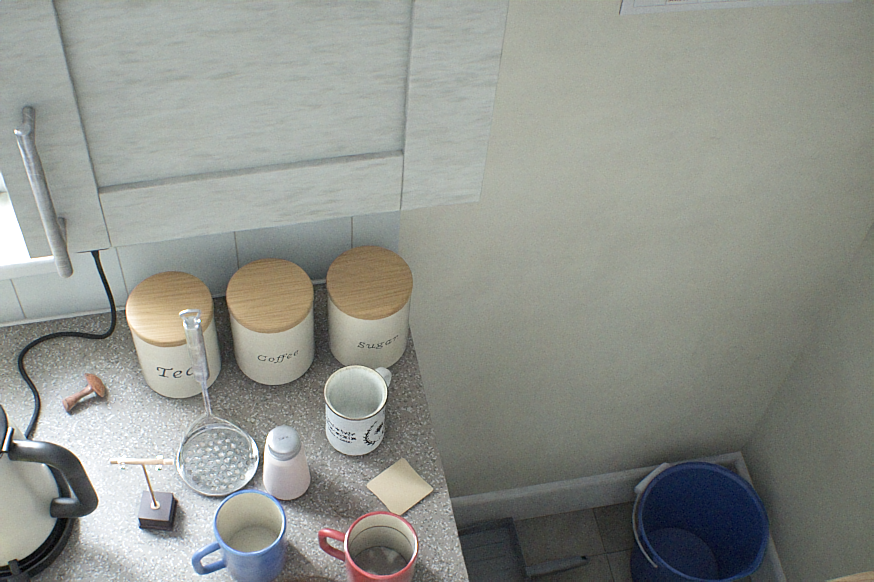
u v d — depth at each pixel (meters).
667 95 1.434
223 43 0.832
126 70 0.835
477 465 2.211
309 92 0.890
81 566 1.387
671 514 2.379
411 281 1.457
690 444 2.311
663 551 2.393
